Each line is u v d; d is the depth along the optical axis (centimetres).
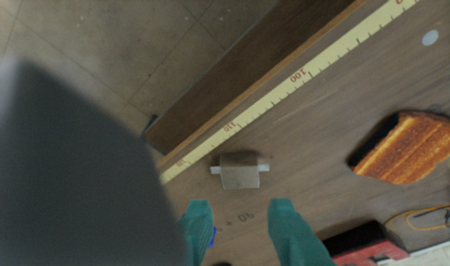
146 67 104.8
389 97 23.0
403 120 23.1
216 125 26.5
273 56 77.9
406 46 19.7
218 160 30.3
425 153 25.9
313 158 29.1
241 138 27.6
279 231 12.2
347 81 22.1
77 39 98.1
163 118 97.6
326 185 32.5
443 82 21.7
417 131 24.0
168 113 95.8
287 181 32.3
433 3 17.5
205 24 91.5
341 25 19.0
